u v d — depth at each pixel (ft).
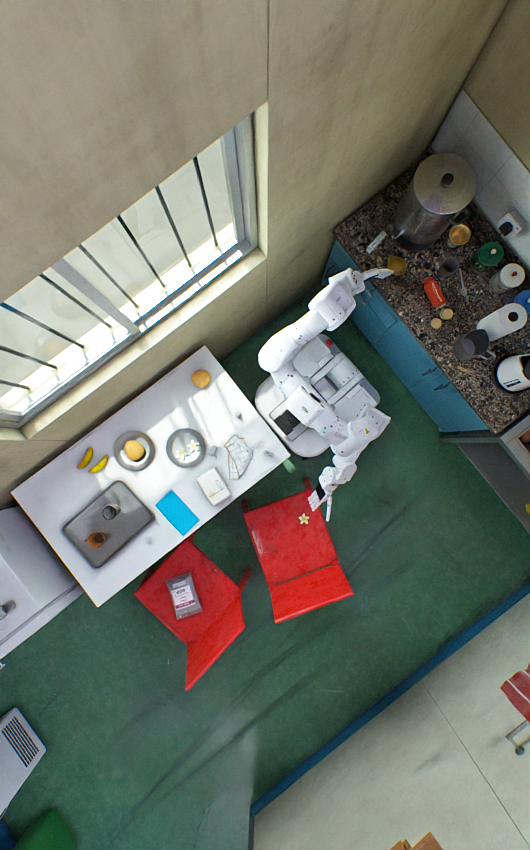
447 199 6.508
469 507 10.532
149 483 8.142
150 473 8.149
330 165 5.692
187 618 9.000
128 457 8.057
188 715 10.352
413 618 10.433
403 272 7.674
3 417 6.258
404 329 8.363
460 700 8.794
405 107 5.734
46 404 6.759
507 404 7.733
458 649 10.072
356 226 7.858
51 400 6.758
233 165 4.997
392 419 10.614
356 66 4.264
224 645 7.718
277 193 5.361
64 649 10.412
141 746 10.326
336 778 9.230
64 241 3.613
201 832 10.255
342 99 4.581
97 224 3.700
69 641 10.419
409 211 6.935
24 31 2.230
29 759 9.752
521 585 10.461
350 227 7.857
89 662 10.400
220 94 3.390
